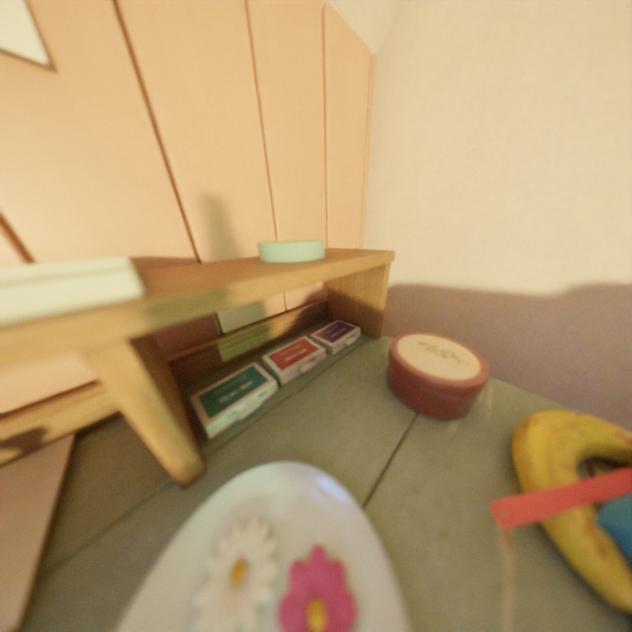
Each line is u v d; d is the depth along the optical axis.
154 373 0.122
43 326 0.071
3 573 0.104
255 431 0.183
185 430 0.141
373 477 0.146
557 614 0.092
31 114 0.134
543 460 0.129
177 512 0.131
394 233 0.406
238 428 0.186
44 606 0.099
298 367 0.246
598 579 0.092
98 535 0.123
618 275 0.227
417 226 0.369
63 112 0.142
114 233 0.177
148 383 0.105
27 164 0.138
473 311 0.347
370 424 0.185
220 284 0.117
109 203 0.170
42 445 0.168
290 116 0.259
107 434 0.185
